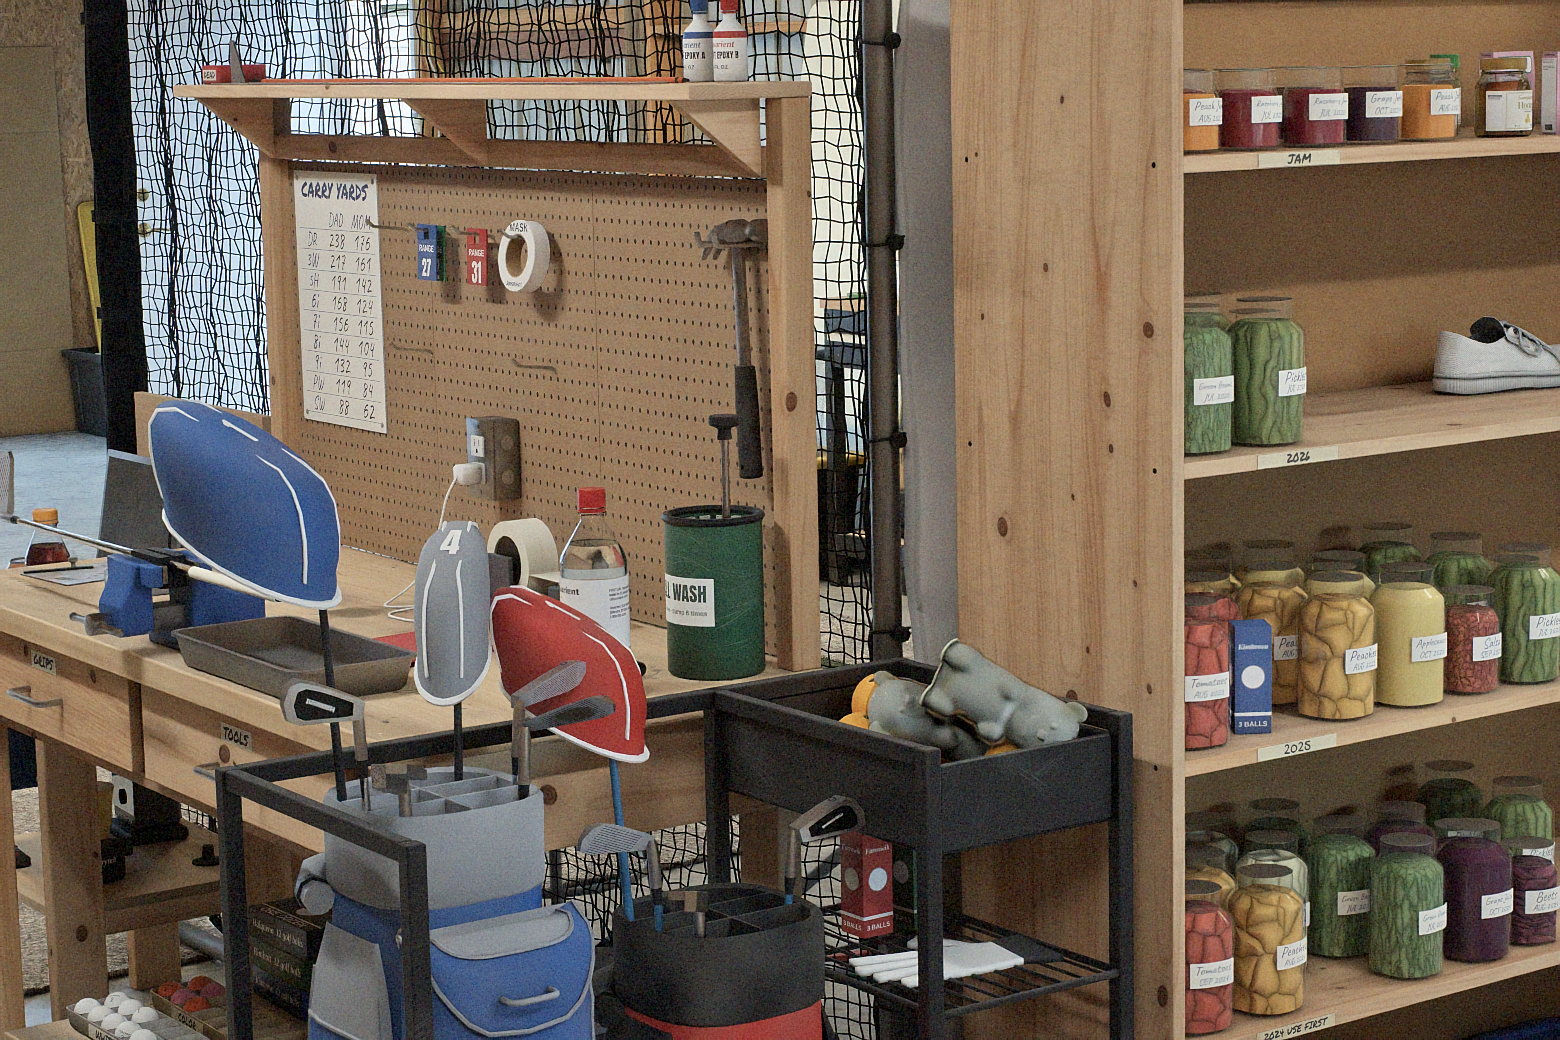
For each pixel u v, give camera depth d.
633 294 4.240
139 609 4.139
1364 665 3.833
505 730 3.601
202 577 4.059
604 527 4.365
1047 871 3.849
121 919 5.164
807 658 3.972
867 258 3.958
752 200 3.986
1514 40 4.400
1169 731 3.637
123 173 5.850
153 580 4.110
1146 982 3.717
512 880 3.300
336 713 3.230
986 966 3.631
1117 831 3.605
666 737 3.891
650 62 11.618
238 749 3.985
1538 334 4.496
